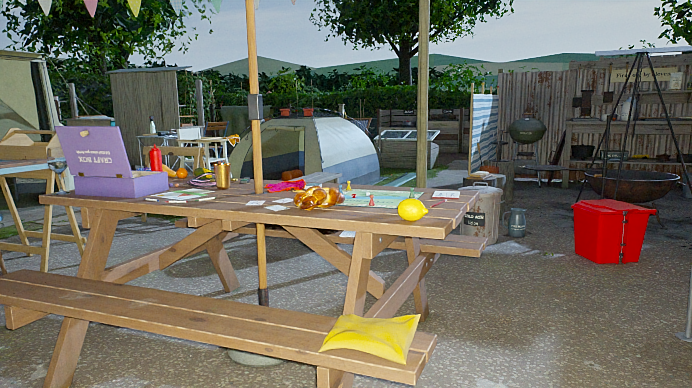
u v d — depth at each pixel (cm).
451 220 169.6
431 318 270.2
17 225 385.4
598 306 284.2
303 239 219.1
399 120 1253.6
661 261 361.2
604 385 206.6
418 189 229.5
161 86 788.1
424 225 162.7
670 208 531.8
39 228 482.8
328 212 184.0
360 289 172.9
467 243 250.8
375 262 365.4
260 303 233.4
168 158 767.8
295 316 167.8
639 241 356.3
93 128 209.8
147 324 166.4
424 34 359.1
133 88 809.7
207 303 180.0
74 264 372.2
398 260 369.3
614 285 315.8
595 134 686.6
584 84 683.7
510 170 560.6
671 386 206.1
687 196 586.0
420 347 145.6
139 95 807.6
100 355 236.6
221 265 301.3
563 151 705.0
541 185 684.0
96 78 1230.3
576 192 629.2
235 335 154.8
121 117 829.7
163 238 439.8
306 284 323.1
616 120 643.5
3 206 588.7
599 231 351.2
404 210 166.6
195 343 246.2
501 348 237.1
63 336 208.1
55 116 585.5
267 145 701.6
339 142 657.8
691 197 582.6
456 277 332.3
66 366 209.4
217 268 301.0
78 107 1197.9
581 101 674.3
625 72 660.0
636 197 442.8
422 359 139.4
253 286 321.0
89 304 181.3
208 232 238.2
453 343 242.3
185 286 323.1
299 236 219.6
